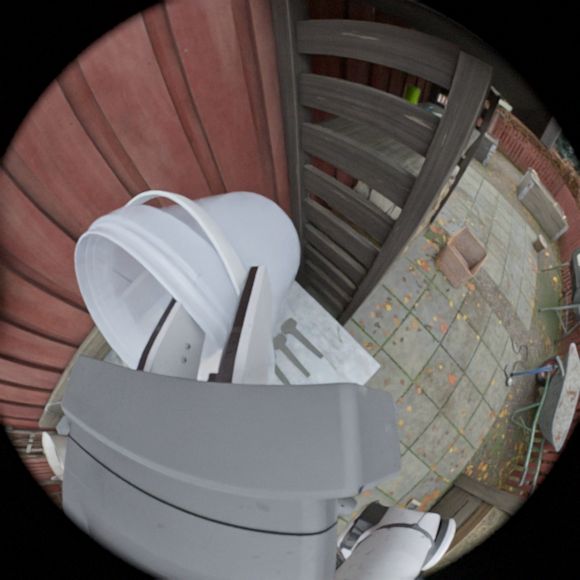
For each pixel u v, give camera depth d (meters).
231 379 0.052
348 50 0.176
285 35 0.186
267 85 0.325
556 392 0.445
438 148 0.221
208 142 0.376
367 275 0.688
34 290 0.213
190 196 0.454
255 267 0.094
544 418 0.442
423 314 1.336
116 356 0.520
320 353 0.495
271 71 0.293
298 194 0.673
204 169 0.440
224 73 0.245
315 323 0.531
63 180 0.173
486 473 0.684
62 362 0.369
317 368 0.489
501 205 1.771
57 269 0.259
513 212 1.728
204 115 0.308
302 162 0.554
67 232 0.250
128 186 0.320
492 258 1.464
